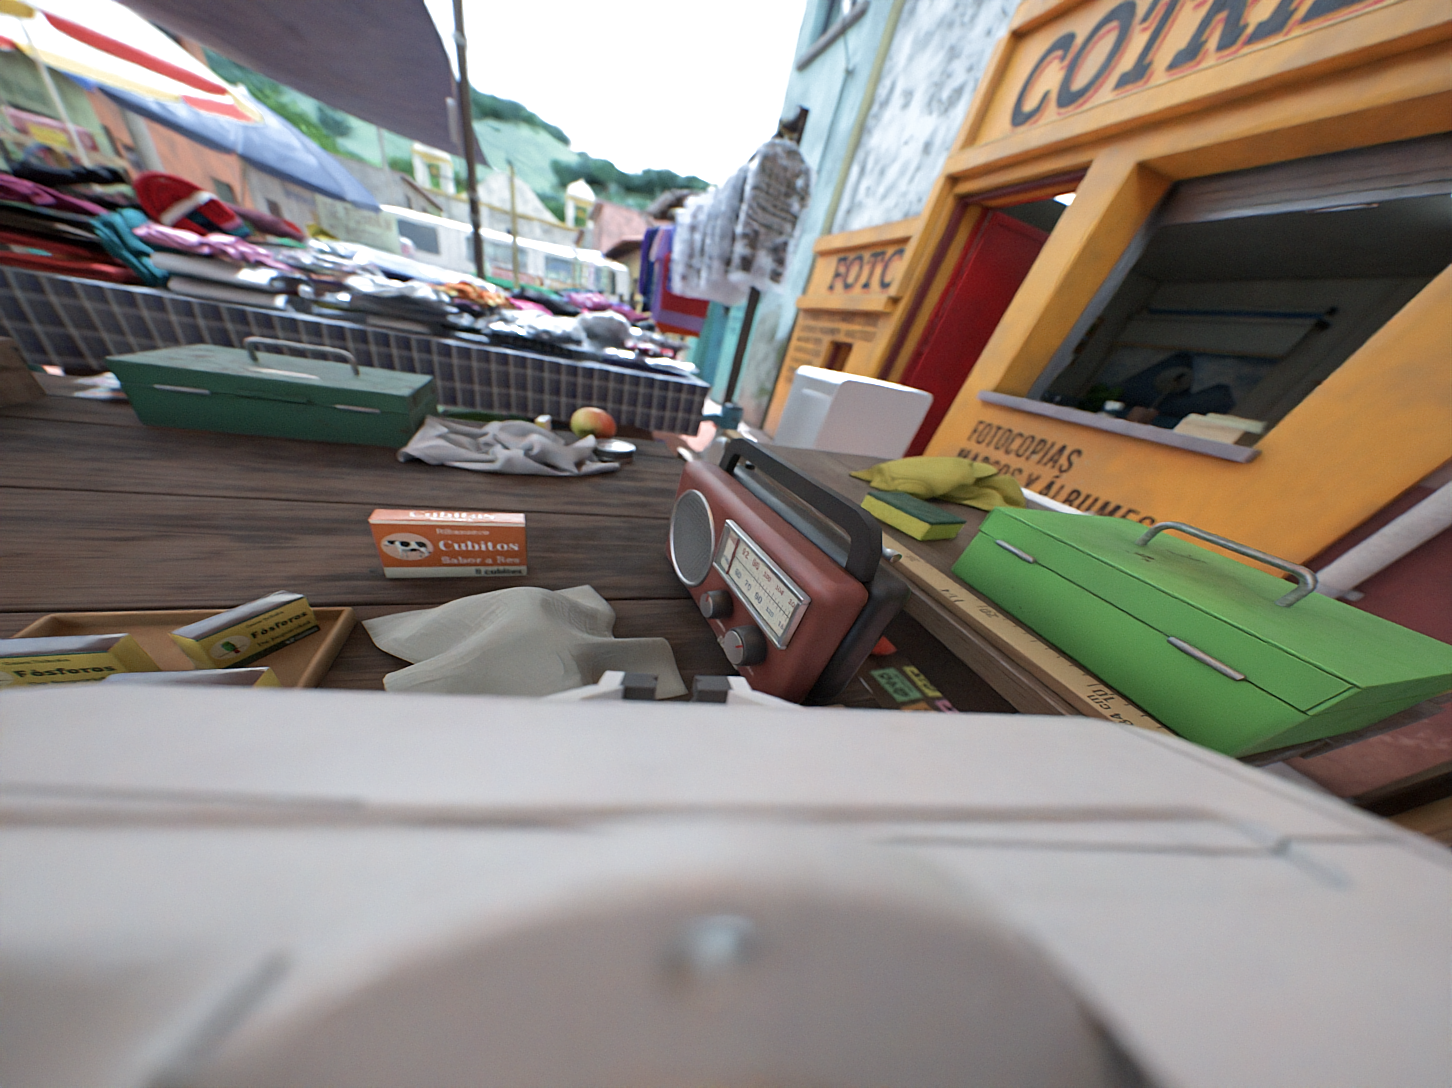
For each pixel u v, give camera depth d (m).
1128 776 0.071
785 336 4.139
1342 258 3.237
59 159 2.592
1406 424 1.137
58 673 0.209
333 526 0.402
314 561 0.352
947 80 2.559
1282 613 0.287
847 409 1.987
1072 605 0.338
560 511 0.522
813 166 3.698
